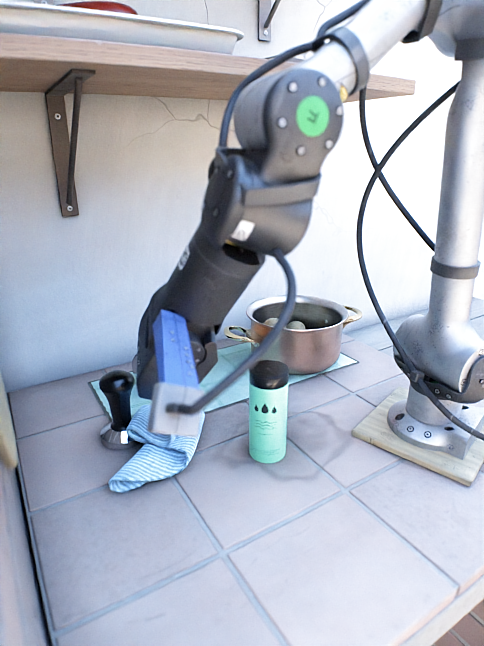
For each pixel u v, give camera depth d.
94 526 0.412
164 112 0.647
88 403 0.620
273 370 0.471
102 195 0.639
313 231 0.874
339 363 0.730
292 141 0.300
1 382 0.337
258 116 0.302
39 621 0.305
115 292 0.698
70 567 0.369
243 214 0.309
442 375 0.475
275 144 0.299
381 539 0.396
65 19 0.384
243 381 0.676
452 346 0.466
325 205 0.869
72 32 0.393
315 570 0.366
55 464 0.496
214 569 0.368
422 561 0.372
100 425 0.569
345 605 0.336
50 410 0.603
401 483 0.464
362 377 0.687
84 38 0.401
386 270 1.031
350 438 0.540
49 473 0.482
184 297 0.376
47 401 0.625
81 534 0.403
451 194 0.422
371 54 0.320
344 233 0.921
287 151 0.303
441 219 0.441
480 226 0.430
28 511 0.431
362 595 0.343
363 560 0.375
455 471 0.466
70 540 0.396
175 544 0.393
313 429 0.559
